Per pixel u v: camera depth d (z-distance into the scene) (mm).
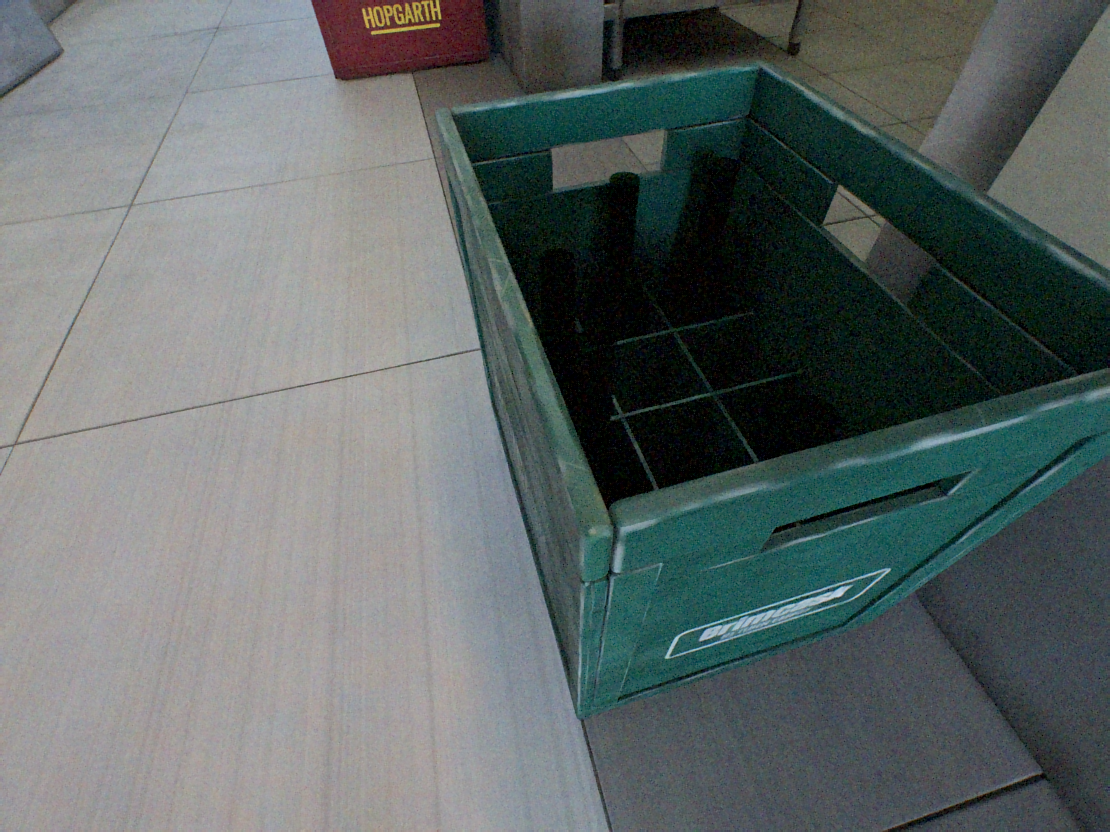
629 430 424
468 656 473
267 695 458
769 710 437
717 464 466
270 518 569
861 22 1543
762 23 1571
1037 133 316
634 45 1489
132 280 858
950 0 1645
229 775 422
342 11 1284
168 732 443
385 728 439
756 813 395
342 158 1108
